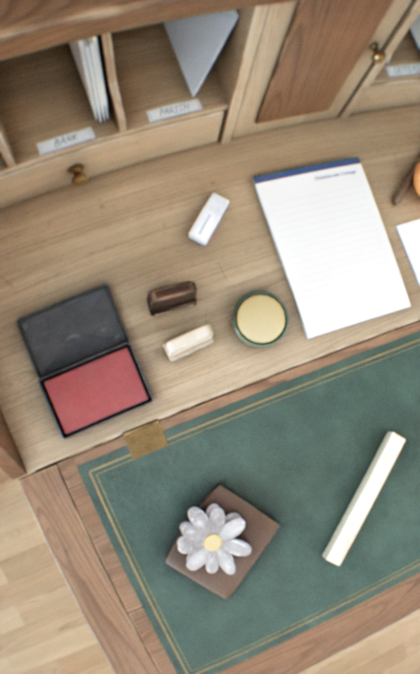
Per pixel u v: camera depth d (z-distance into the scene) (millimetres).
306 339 563
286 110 490
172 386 528
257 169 535
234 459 550
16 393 485
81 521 511
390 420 596
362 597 603
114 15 210
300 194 543
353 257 564
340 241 559
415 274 592
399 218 585
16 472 483
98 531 516
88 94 382
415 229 589
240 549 514
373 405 589
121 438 517
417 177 552
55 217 483
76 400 489
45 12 197
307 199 546
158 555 535
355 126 563
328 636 595
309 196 546
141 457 523
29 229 476
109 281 503
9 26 193
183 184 515
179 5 219
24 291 480
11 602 1185
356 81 476
